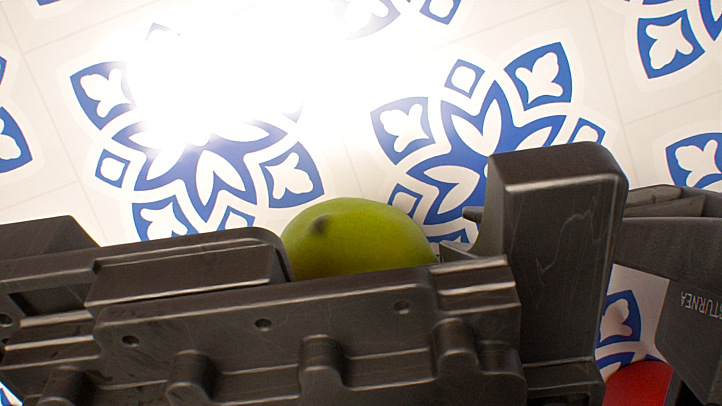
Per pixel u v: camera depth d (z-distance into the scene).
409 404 0.087
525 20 0.276
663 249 0.150
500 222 0.097
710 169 0.289
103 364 0.086
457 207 0.294
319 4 0.276
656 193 0.202
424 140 0.288
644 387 0.285
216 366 0.087
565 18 0.276
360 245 0.193
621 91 0.282
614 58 0.279
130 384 0.090
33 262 0.092
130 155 0.290
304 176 0.292
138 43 0.280
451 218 0.295
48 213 0.296
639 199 0.204
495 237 0.104
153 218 0.296
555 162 0.093
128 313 0.081
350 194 0.293
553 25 0.277
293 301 0.078
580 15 0.276
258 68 0.282
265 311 0.079
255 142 0.289
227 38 0.279
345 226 0.197
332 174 0.291
